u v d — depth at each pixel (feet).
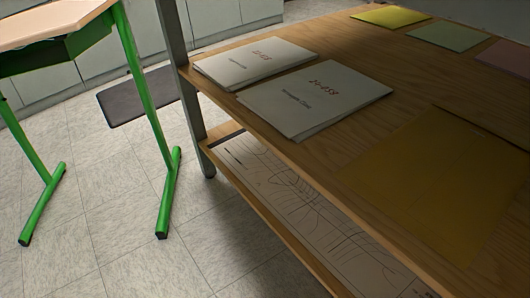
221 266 3.123
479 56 2.686
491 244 1.233
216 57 3.080
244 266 3.101
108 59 6.779
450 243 1.265
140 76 3.263
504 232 1.266
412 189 1.542
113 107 5.982
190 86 3.309
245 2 8.040
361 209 1.504
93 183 4.316
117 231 3.588
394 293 2.061
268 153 3.429
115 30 6.544
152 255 3.289
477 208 1.385
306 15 9.525
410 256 1.265
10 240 3.552
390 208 1.470
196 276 3.052
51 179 4.206
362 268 2.258
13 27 2.310
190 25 7.511
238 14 8.113
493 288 1.075
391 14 3.838
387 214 1.456
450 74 2.489
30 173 4.664
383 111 2.137
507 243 1.219
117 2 2.739
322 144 1.924
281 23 9.063
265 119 2.171
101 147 5.012
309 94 2.351
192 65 3.101
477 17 0.661
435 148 1.763
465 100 2.156
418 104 2.167
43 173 4.034
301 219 2.694
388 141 1.859
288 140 1.989
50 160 4.889
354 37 3.297
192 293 2.905
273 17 8.868
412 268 1.262
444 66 2.614
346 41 3.217
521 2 0.552
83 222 3.737
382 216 1.454
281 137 2.020
